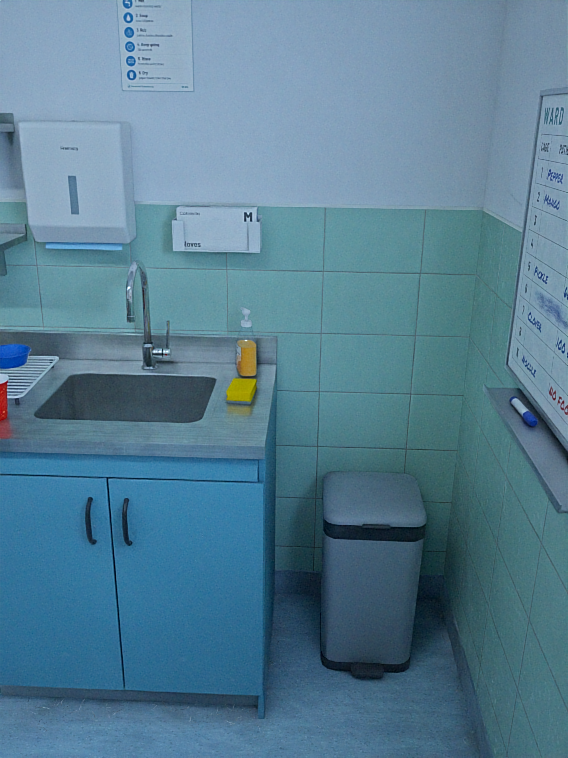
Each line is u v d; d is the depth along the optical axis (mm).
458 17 1949
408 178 2102
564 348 1380
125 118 2077
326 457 2434
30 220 2062
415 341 2276
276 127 2068
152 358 2227
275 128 2069
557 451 1366
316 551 2567
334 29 1972
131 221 2119
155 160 2115
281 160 2100
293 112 2052
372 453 2421
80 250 2218
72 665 2016
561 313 1401
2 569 1911
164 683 2025
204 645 1972
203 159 2108
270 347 2278
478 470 2097
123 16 1980
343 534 2080
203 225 2103
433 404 2349
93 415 2245
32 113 2083
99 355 2312
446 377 2315
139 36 1996
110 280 2248
